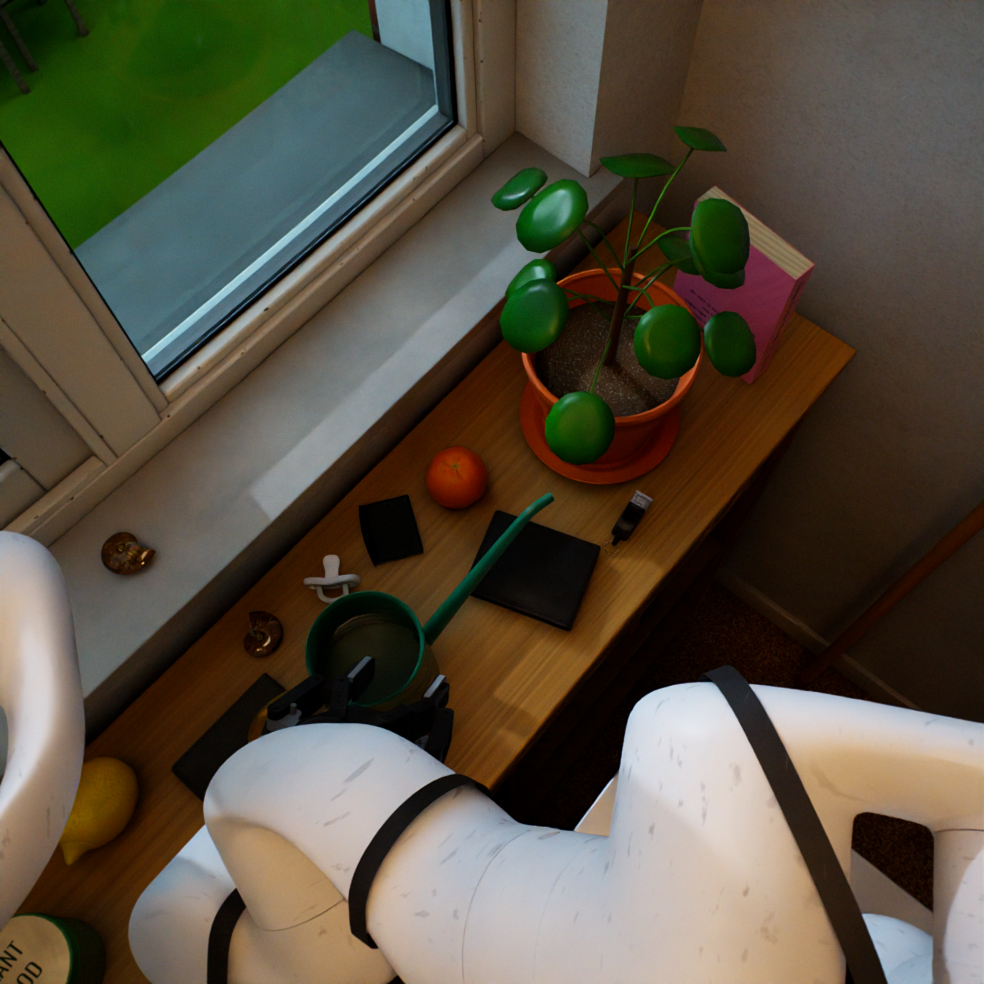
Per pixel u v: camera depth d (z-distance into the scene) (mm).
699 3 1040
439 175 1039
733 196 1209
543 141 1087
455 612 925
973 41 892
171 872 563
